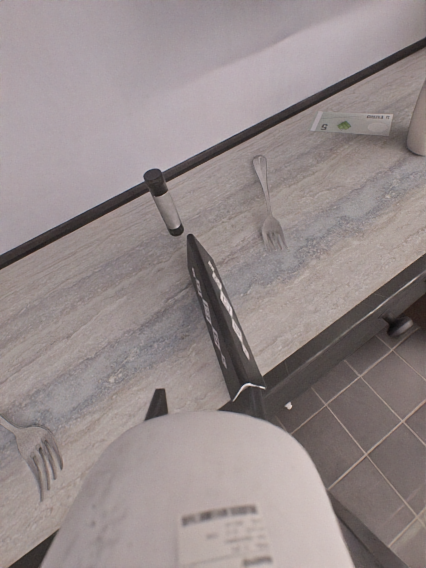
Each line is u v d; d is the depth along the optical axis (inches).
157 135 13.90
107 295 11.31
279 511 2.08
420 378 41.19
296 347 8.74
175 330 9.83
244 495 2.12
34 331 10.88
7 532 7.19
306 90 17.31
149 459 2.45
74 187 13.37
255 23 12.78
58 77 10.20
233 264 11.14
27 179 11.98
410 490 34.23
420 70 17.90
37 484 7.22
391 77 18.01
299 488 2.36
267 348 8.88
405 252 10.09
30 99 10.18
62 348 10.20
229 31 12.39
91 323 10.63
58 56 9.80
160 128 13.73
